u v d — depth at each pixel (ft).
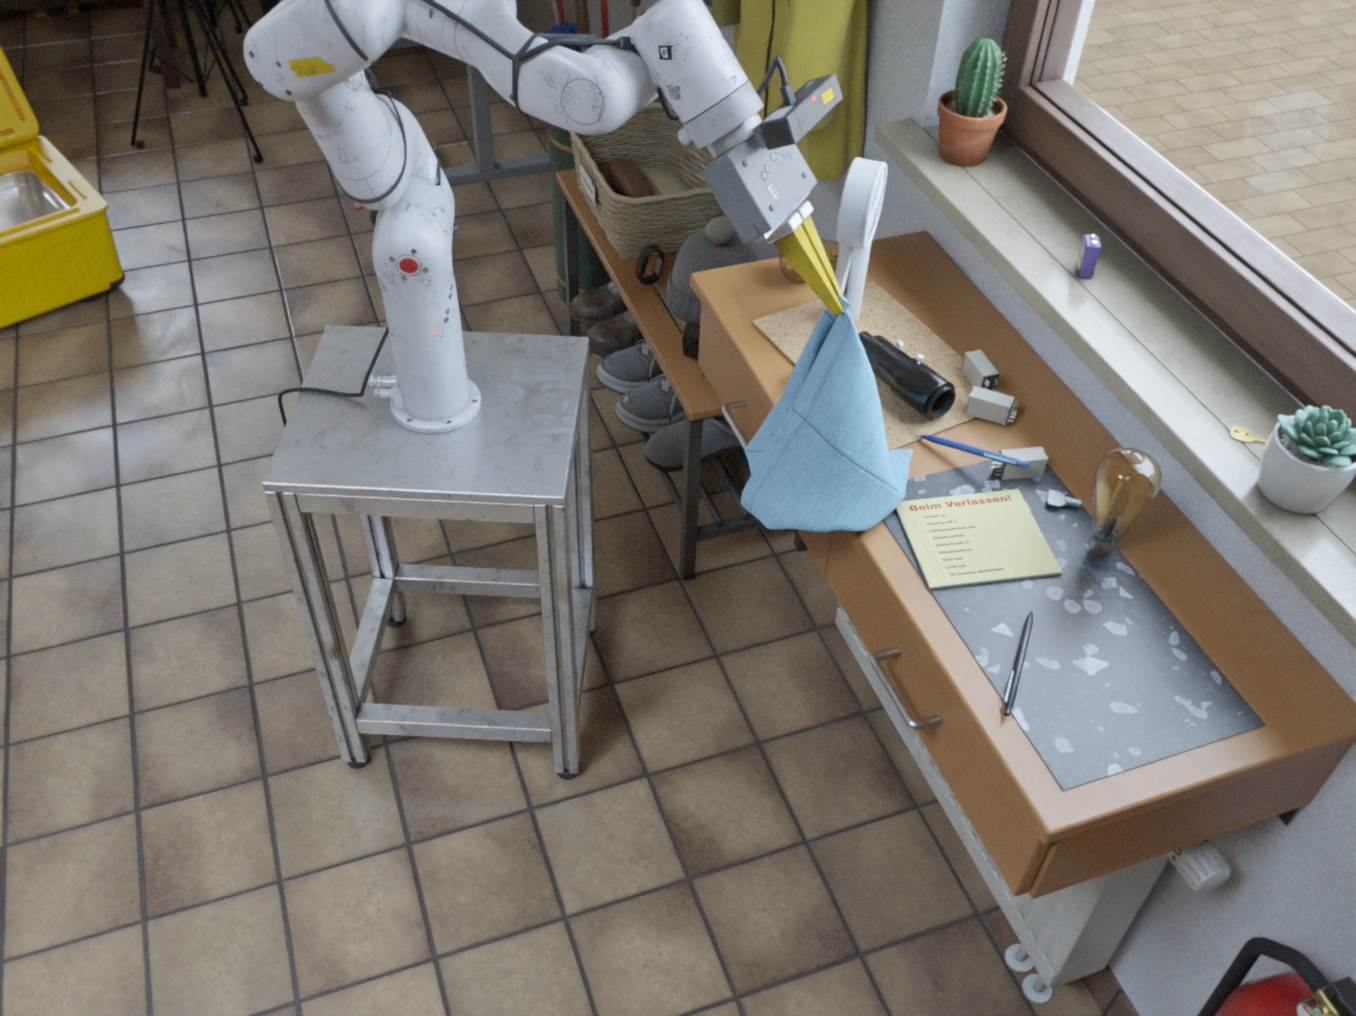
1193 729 3.900
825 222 7.024
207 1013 5.901
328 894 6.347
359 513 5.459
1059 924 5.415
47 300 9.591
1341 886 4.262
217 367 9.370
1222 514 4.414
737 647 7.558
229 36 13.415
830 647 7.574
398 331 5.288
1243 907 4.803
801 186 4.076
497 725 6.562
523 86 3.845
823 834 6.660
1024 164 5.552
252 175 11.368
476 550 8.084
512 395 5.802
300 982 6.018
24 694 7.191
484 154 10.554
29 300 9.496
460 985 6.024
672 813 6.729
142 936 6.166
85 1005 5.915
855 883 6.457
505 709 7.191
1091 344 4.610
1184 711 3.948
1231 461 4.163
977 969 6.141
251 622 7.612
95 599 7.715
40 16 13.194
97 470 8.540
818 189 7.014
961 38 5.527
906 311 5.447
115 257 9.767
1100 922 5.241
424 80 12.787
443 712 6.613
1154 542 4.489
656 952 6.166
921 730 4.427
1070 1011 6.001
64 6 13.863
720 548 8.146
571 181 8.583
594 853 6.546
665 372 7.152
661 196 7.593
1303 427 3.885
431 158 5.196
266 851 6.511
